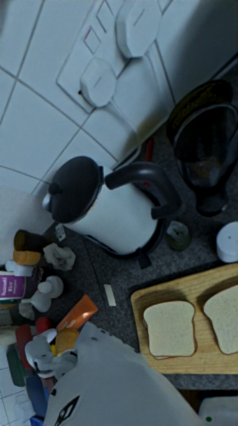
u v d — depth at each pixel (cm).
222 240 14.4
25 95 13.0
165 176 12.2
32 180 31.2
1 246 60.1
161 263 28.1
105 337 14.4
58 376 12.3
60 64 9.6
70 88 12.1
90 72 9.7
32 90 12.5
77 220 21.4
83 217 20.6
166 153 18.2
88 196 17.7
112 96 12.1
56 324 62.6
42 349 14.8
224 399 53.9
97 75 9.8
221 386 22.0
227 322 18.6
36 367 14.4
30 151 23.1
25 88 12.1
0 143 20.4
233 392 53.9
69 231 46.5
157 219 23.6
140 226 23.1
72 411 5.2
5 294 71.5
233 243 13.3
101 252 39.9
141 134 18.9
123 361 7.1
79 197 18.7
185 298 24.9
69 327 50.3
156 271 29.6
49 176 30.5
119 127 18.1
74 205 19.9
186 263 23.8
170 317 26.6
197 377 26.2
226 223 15.9
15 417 89.4
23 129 18.4
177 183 19.3
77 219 21.3
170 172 19.4
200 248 20.7
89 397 5.3
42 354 14.0
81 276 47.8
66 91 12.5
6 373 90.1
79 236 44.1
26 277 72.2
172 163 18.3
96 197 17.5
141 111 14.8
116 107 13.9
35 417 88.4
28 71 10.2
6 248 62.3
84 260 45.3
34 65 9.6
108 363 7.2
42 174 29.6
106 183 16.2
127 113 15.4
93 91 11.6
